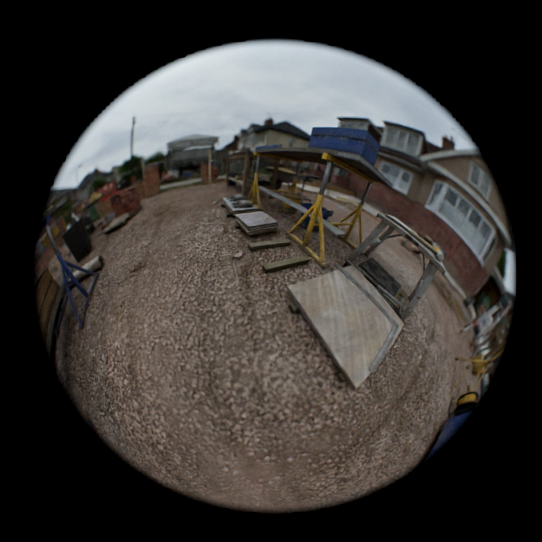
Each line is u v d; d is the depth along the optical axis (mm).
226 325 577
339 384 433
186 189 2454
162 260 786
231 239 1062
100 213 1312
